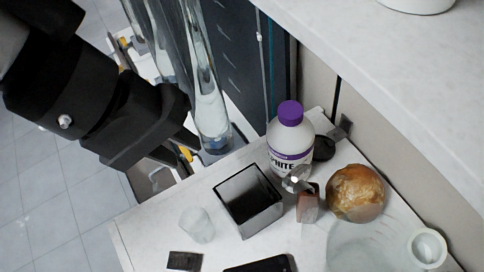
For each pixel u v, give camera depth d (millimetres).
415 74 167
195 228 556
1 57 200
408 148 477
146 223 571
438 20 191
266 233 535
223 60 988
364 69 173
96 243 1490
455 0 193
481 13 192
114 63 288
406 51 178
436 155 149
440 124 148
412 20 193
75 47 248
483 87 157
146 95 307
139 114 301
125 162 342
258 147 632
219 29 870
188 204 583
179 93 331
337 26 196
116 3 2711
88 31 2523
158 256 535
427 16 194
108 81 270
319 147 608
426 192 482
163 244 546
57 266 1441
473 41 177
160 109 316
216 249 531
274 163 531
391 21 194
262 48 681
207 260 522
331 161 594
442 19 191
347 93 562
